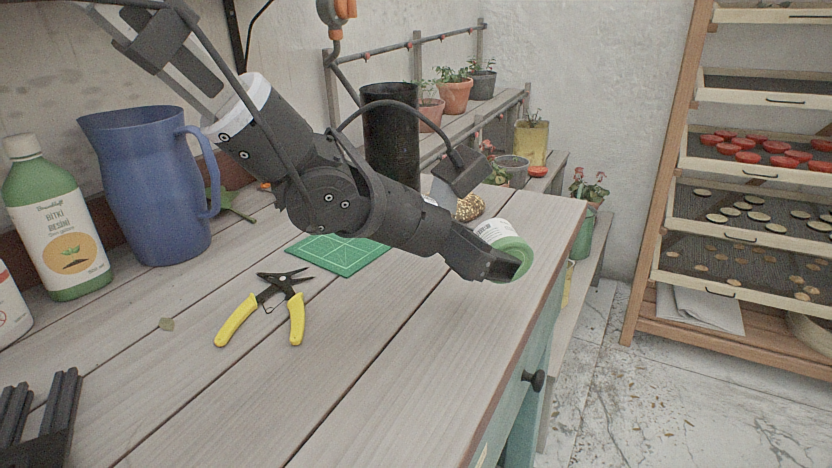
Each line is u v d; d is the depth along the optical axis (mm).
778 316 1582
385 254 674
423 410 423
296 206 347
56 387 438
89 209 678
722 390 1478
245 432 409
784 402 1422
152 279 640
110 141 571
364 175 374
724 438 1323
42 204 543
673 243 1848
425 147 1238
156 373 478
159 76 271
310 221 328
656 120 1704
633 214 1895
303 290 601
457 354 485
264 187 918
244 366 482
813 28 1377
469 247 399
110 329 545
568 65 1774
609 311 1861
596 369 1587
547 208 786
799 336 1468
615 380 1539
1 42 565
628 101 1723
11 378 478
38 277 635
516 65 1873
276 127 312
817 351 1418
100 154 591
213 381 469
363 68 1245
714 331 1525
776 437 1315
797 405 1409
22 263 614
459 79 1493
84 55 651
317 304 573
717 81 1427
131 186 599
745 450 1285
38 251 558
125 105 716
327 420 417
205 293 605
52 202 550
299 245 701
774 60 1457
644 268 1517
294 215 351
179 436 407
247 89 299
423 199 416
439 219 419
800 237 1333
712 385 1498
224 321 551
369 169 384
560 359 1176
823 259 1579
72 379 447
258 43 920
